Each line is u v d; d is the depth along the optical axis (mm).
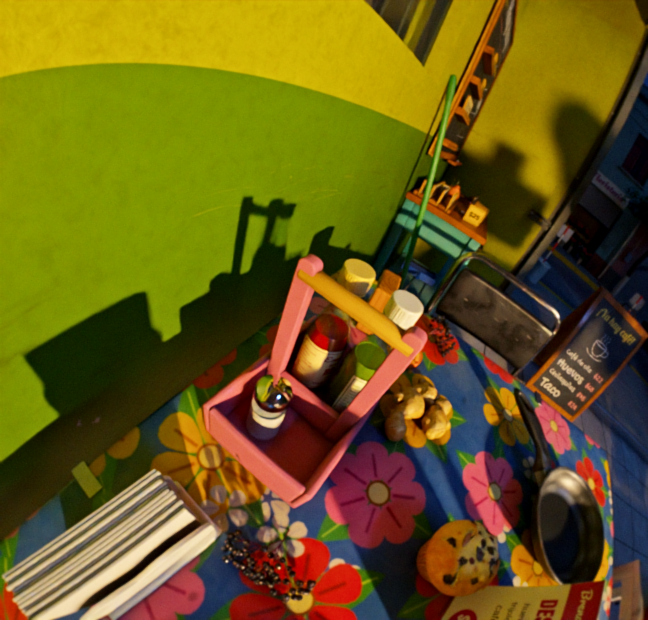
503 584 206
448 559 180
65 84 94
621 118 877
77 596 62
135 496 111
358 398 238
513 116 1341
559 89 1070
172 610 133
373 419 344
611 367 1222
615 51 679
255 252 437
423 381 388
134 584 98
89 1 65
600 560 195
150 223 236
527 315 688
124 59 116
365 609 177
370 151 558
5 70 54
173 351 390
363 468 292
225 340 521
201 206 282
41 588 50
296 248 555
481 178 1672
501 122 1406
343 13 228
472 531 199
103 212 183
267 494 242
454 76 641
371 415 348
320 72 284
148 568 107
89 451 304
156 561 110
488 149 1547
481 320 762
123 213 202
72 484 171
